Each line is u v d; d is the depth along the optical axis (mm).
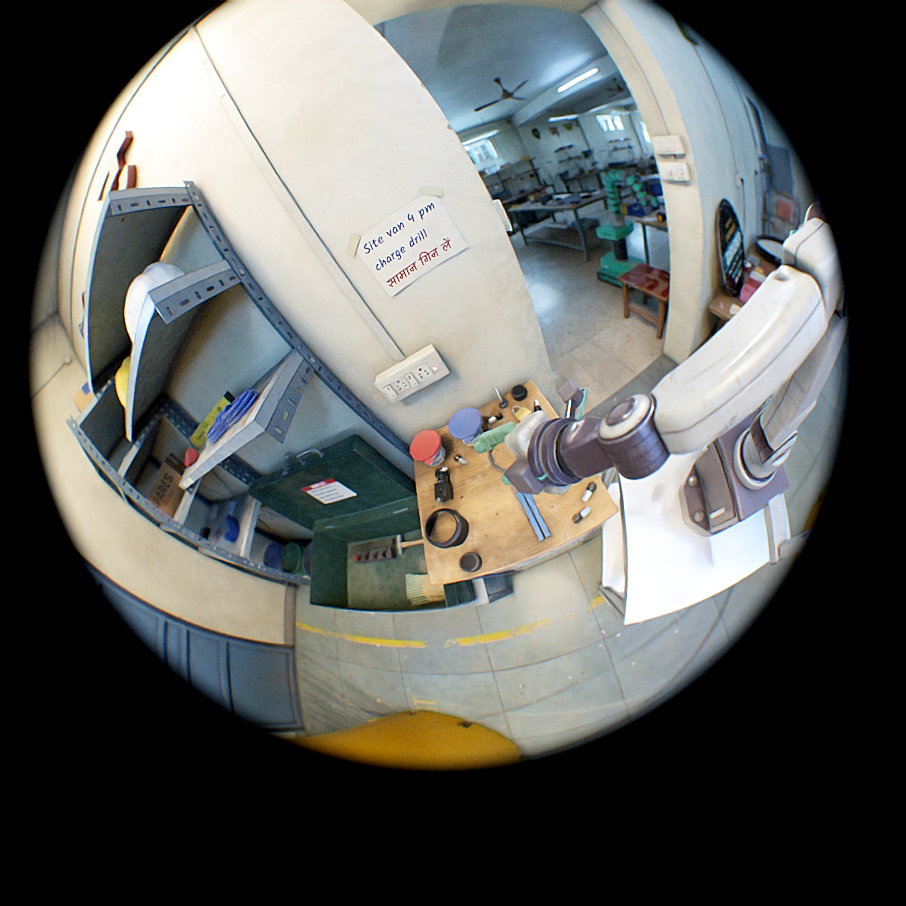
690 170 366
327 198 373
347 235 424
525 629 531
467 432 585
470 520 465
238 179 286
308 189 352
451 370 647
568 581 647
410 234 446
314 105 246
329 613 861
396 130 321
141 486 450
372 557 822
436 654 532
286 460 655
